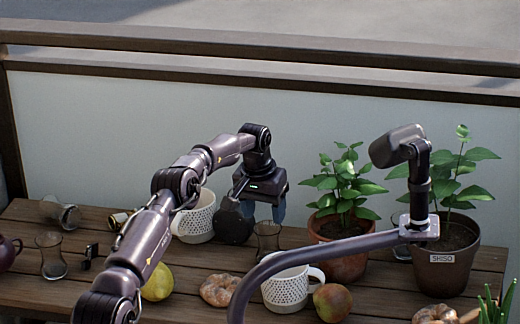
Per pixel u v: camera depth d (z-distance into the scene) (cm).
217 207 282.6
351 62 252.4
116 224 275.5
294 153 270.3
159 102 272.8
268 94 264.8
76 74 273.7
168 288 251.7
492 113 253.3
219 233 269.6
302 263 190.3
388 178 243.4
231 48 258.0
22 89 280.7
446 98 253.2
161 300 254.9
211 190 280.7
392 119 260.0
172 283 252.9
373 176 268.0
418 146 186.2
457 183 240.4
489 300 199.7
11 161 289.5
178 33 263.5
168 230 212.4
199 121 272.6
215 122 271.6
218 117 270.8
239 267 263.0
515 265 269.7
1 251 259.6
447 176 246.3
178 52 261.8
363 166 267.4
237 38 259.7
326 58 253.5
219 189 280.0
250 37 259.7
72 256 269.8
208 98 269.1
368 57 250.9
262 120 268.3
